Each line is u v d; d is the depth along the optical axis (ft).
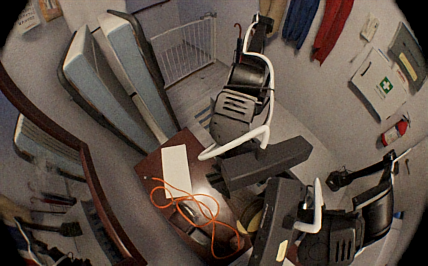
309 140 2.606
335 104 3.079
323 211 0.492
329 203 2.001
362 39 1.285
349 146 3.221
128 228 0.858
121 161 1.743
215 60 6.575
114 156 1.612
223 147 0.493
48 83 0.643
